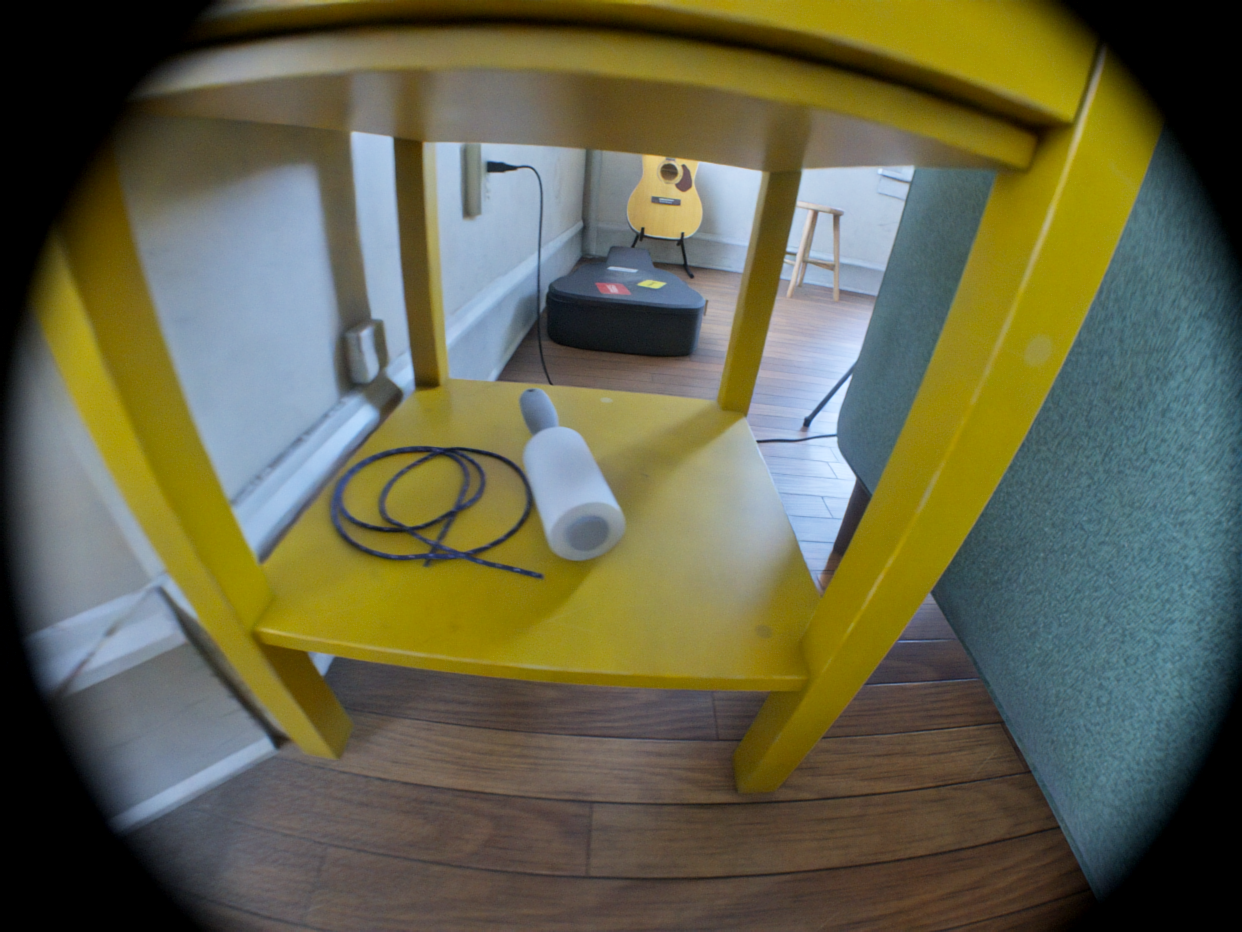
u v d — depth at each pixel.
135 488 0.170
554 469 0.324
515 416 0.483
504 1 0.091
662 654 0.263
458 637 0.256
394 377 0.527
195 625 0.246
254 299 0.291
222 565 0.211
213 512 0.204
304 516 0.320
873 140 0.143
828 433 0.934
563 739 0.377
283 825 0.277
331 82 0.117
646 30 0.114
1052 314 0.131
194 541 0.191
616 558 0.326
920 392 0.182
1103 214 0.112
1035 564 0.248
